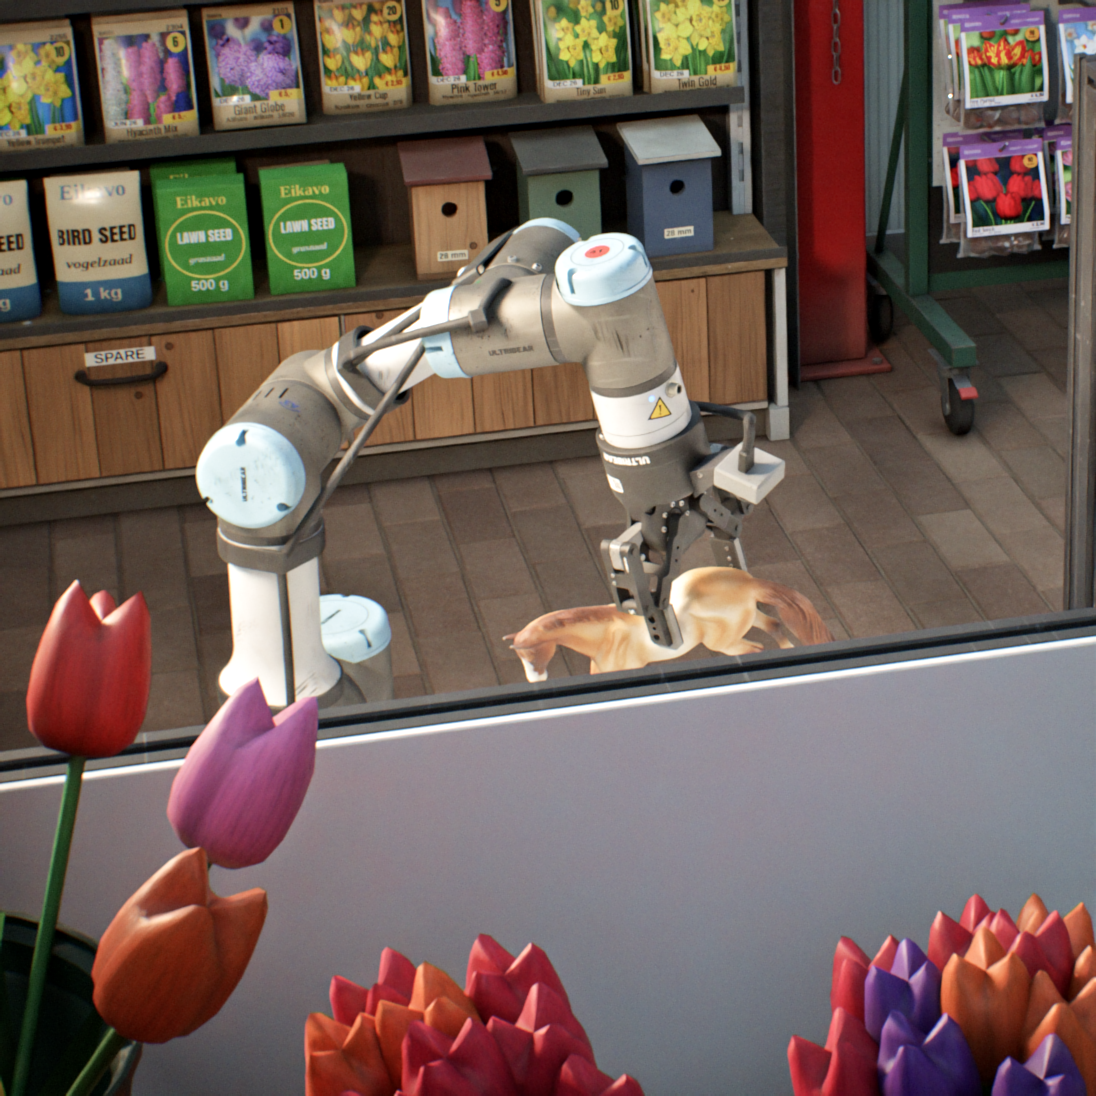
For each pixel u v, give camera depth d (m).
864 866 1.309
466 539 4.456
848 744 1.283
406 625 4.175
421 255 4.592
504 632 4.147
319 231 4.536
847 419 4.891
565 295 1.858
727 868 1.291
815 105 4.920
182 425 4.519
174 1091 1.263
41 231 4.629
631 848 1.275
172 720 3.916
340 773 1.226
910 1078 1.105
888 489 4.607
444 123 4.585
